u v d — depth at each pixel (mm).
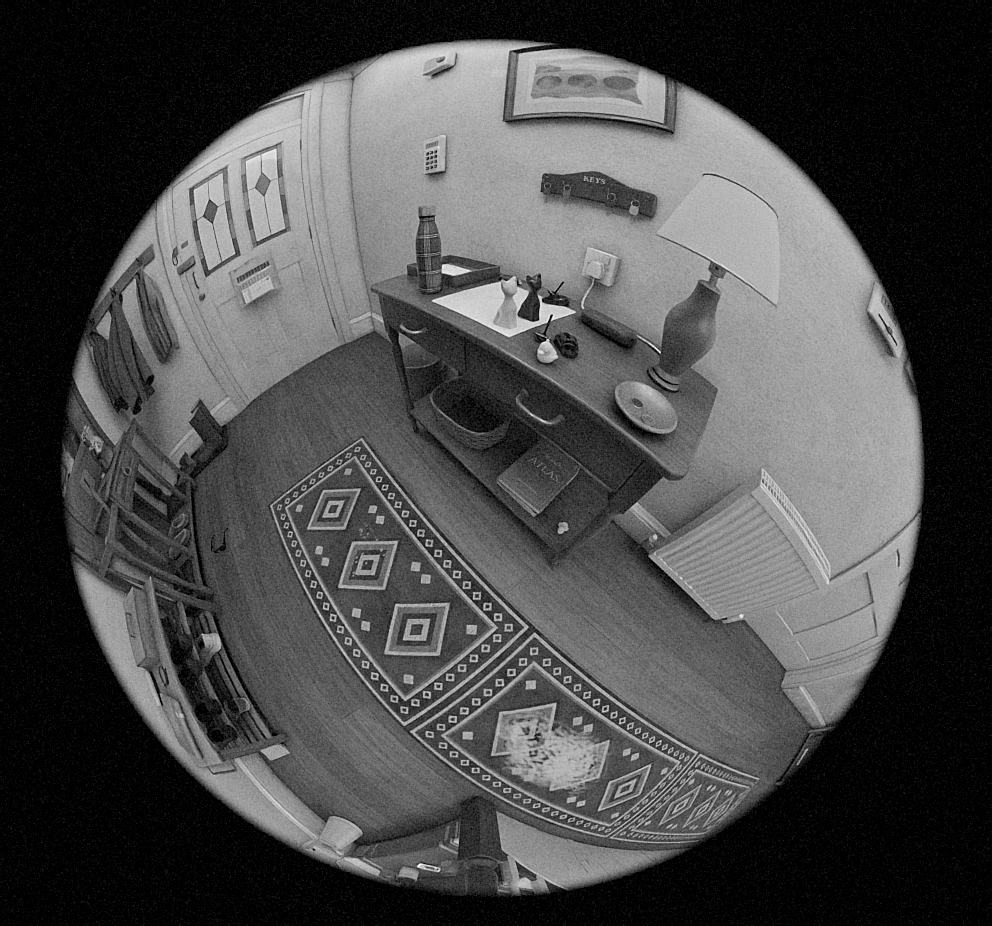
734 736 418
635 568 1030
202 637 514
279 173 451
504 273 801
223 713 282
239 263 767
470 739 627
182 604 479
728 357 443
